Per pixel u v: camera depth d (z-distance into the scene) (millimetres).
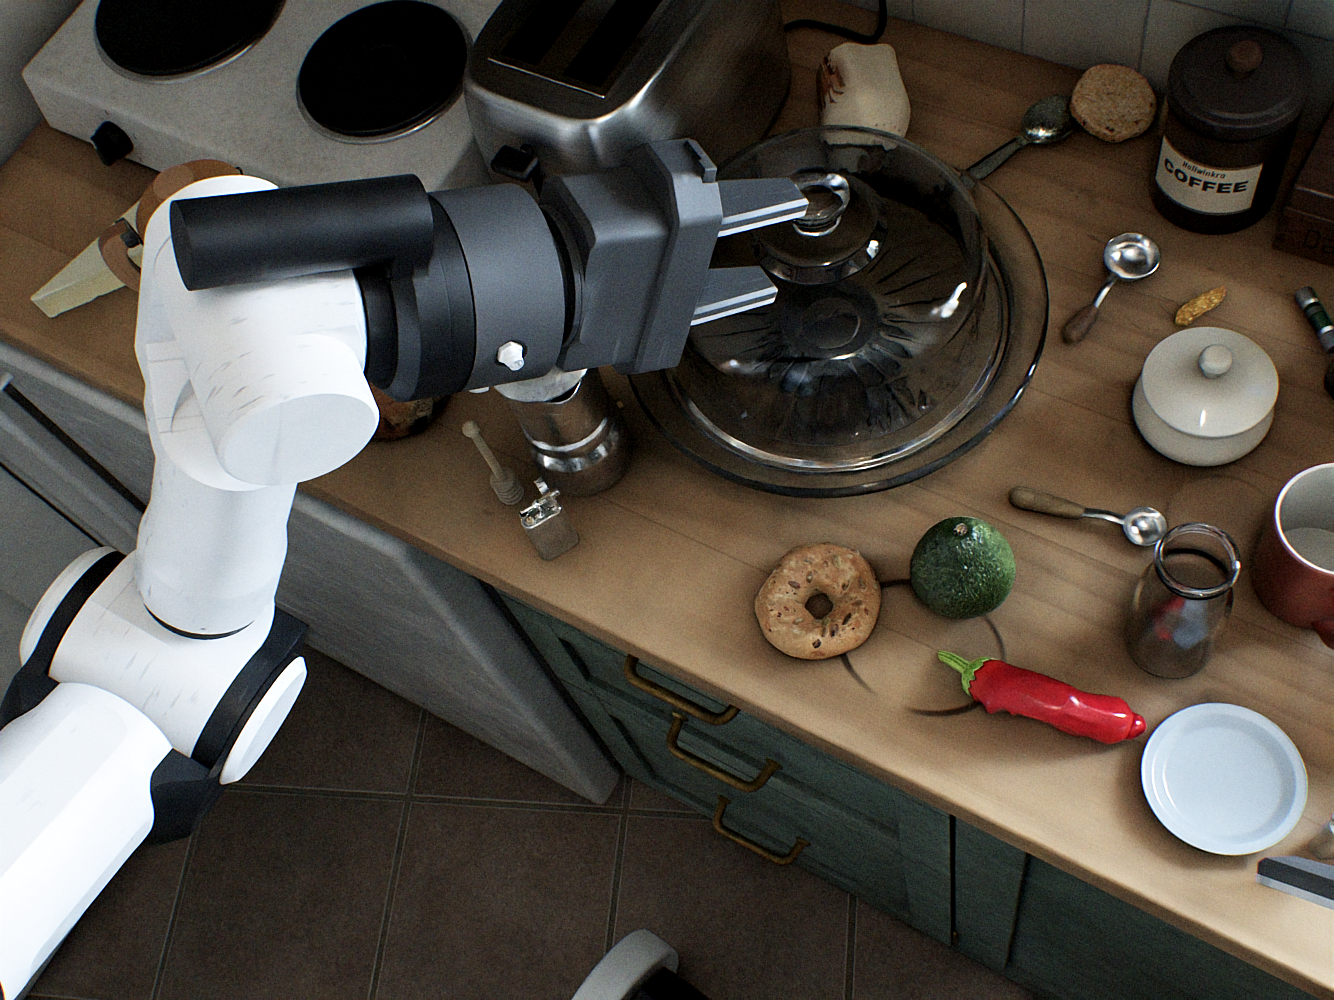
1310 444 1023
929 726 984
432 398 1151
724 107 1139
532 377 648
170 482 653
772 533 1071
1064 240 1137
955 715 984
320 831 1994
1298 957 878
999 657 997
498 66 1072
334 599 1562
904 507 1060
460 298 595
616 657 1290
